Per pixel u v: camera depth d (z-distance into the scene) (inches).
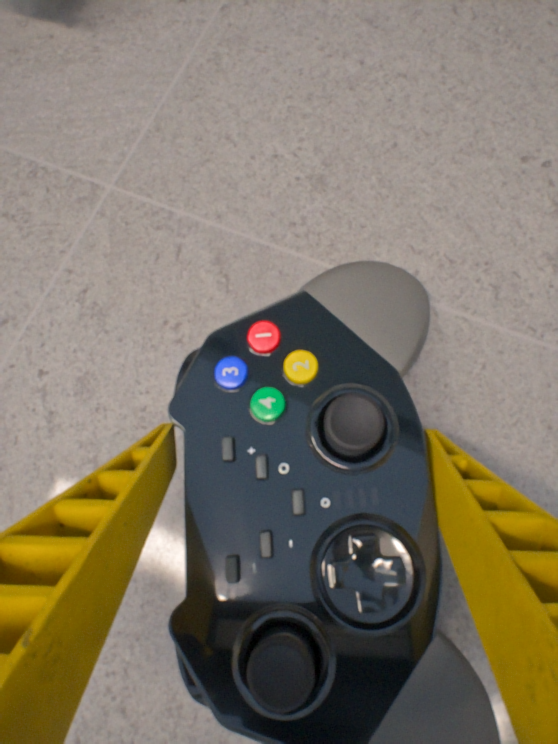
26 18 10.11
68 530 4.45
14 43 9.95
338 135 8.53
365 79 8.80
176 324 7.87
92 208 8.65
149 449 5.42
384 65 8.84
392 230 7.93
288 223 8.16
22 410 7.75
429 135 8.34
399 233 7.90
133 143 8.95
